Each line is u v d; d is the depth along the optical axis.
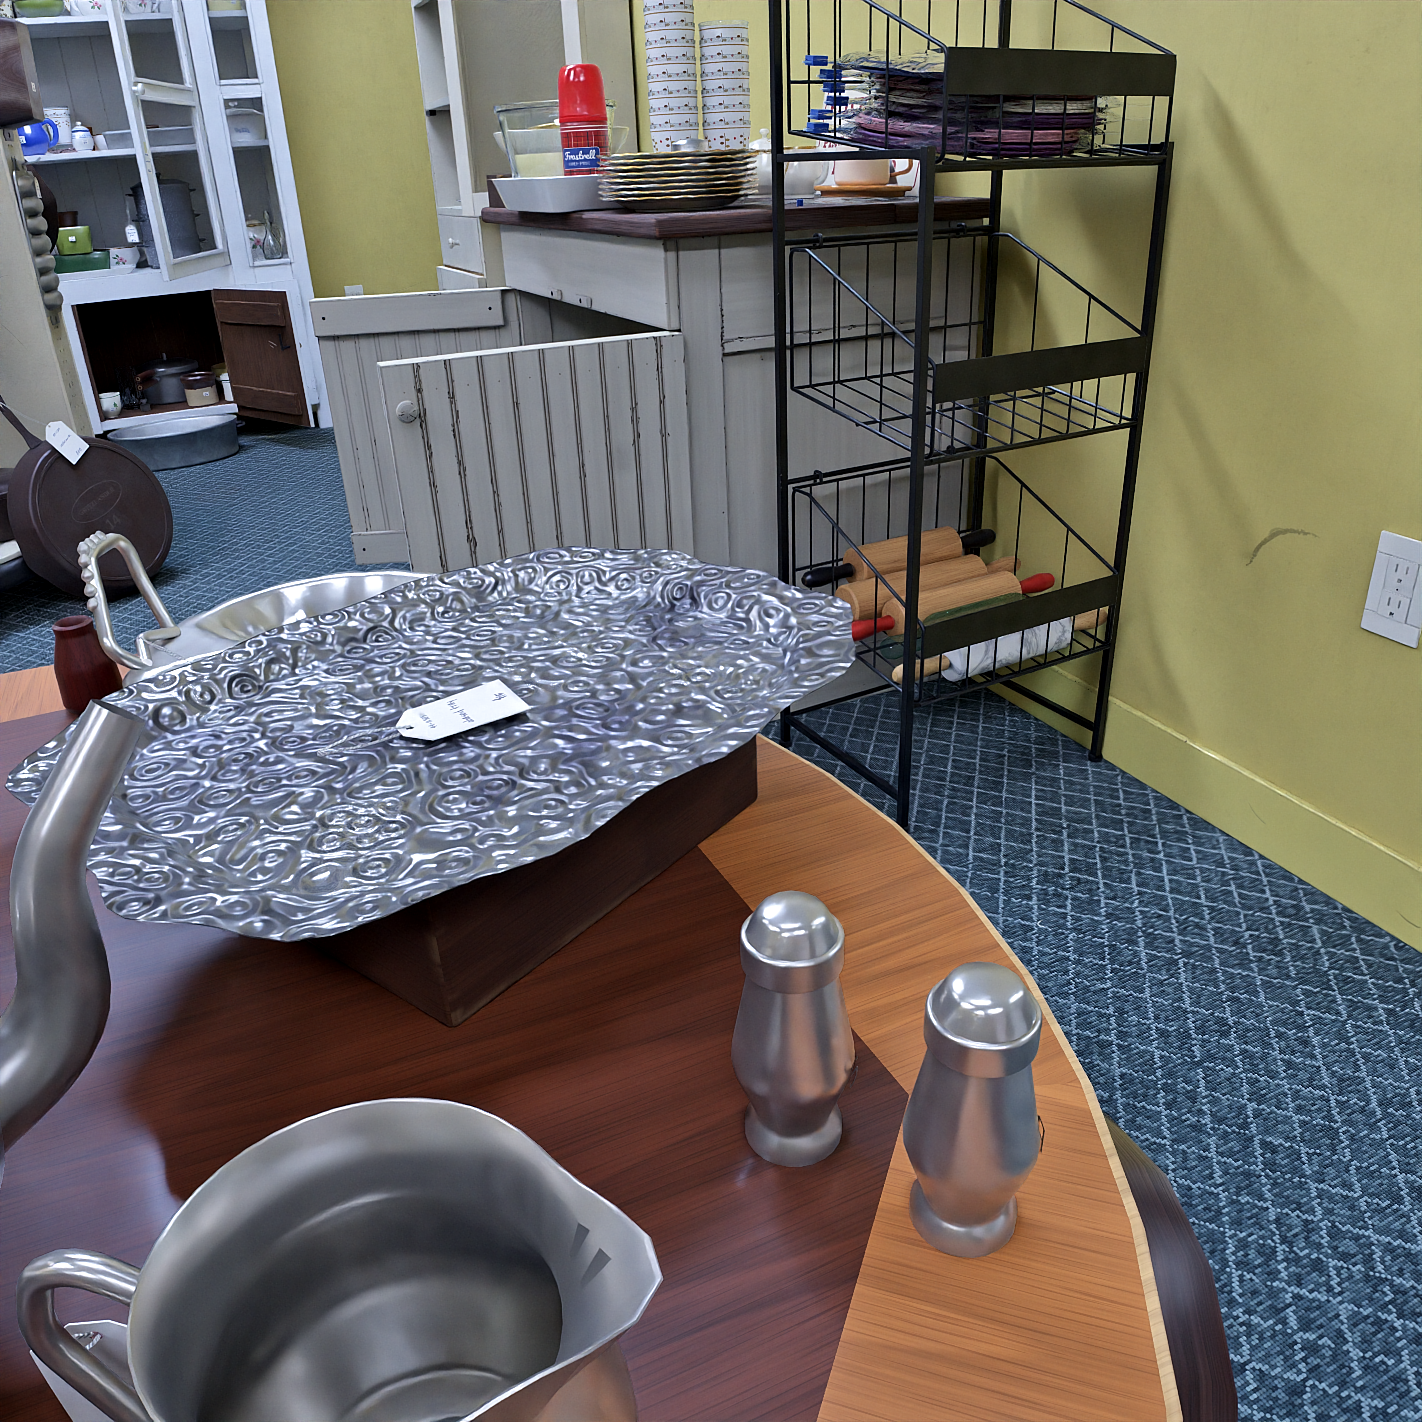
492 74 2.530
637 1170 0.300
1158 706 1.573
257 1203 0.192
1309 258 1.199
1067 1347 0.249
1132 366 1.400
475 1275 0.230
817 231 1.539
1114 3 1.351
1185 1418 0.295
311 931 0.280
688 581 0.504
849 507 1.751
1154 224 1.347
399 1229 0.216
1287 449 1.284
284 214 3.783
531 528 1.529
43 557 2.347
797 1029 0.278
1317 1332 0.854
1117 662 1.629
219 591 2.539
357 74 4.063
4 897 0.426
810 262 1.460
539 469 1.499
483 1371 0.228
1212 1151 1.022
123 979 0.380
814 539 1.747
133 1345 0.157
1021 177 1.576
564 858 0.374
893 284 1.621
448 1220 0.214
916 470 1.302
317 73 4.007
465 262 2.849
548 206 1.675
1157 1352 0.247
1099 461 1.570
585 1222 0.181
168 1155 0.309
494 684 0.422
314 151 4.107
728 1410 0.239
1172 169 1.336
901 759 1.482
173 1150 0.311
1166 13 1.286
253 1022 0.358
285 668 0.450
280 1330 0.214
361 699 0.426
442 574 0.520
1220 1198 0.975
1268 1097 1.076
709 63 1.717
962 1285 0.264
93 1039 0.264
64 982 0.255
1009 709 1.847
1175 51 1.289
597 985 0.369
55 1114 0.324
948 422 1.758
